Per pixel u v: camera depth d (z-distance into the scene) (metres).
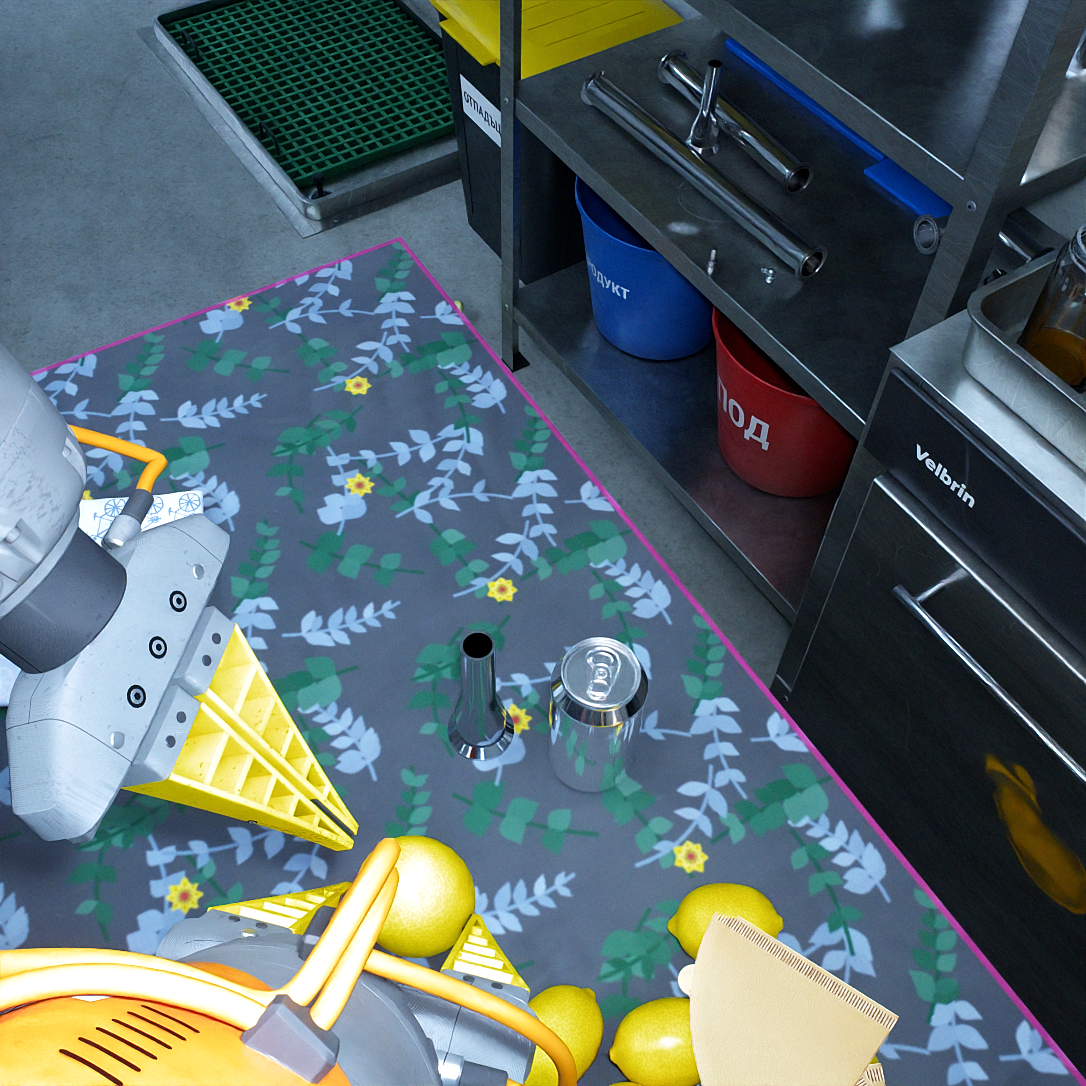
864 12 1.239
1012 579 1.023
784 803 0.876
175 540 0.456
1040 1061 0.775
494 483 1.047
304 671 0.932
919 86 1.162
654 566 0.999
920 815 1.299
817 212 1.577
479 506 1.032
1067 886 1.128
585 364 1.958
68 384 1.104
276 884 0.831
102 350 1.131
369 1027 0.292
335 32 2.754
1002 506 0.994
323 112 2.571
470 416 1.093
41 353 2.164
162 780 0.434
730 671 0.941
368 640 0.950
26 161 2.488
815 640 1.325
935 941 0.819
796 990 0.736
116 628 0.422
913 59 1.190
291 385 1.110
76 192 2.433
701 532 1.961
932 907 0.833
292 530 1.012
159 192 2.440
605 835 0.858
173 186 2.452
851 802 0.878
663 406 1.907
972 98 1.153
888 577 1.153
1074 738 1.024
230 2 2.814
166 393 1.101
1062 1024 1.276
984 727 1.128
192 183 2.459
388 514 1.024
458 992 0.321
